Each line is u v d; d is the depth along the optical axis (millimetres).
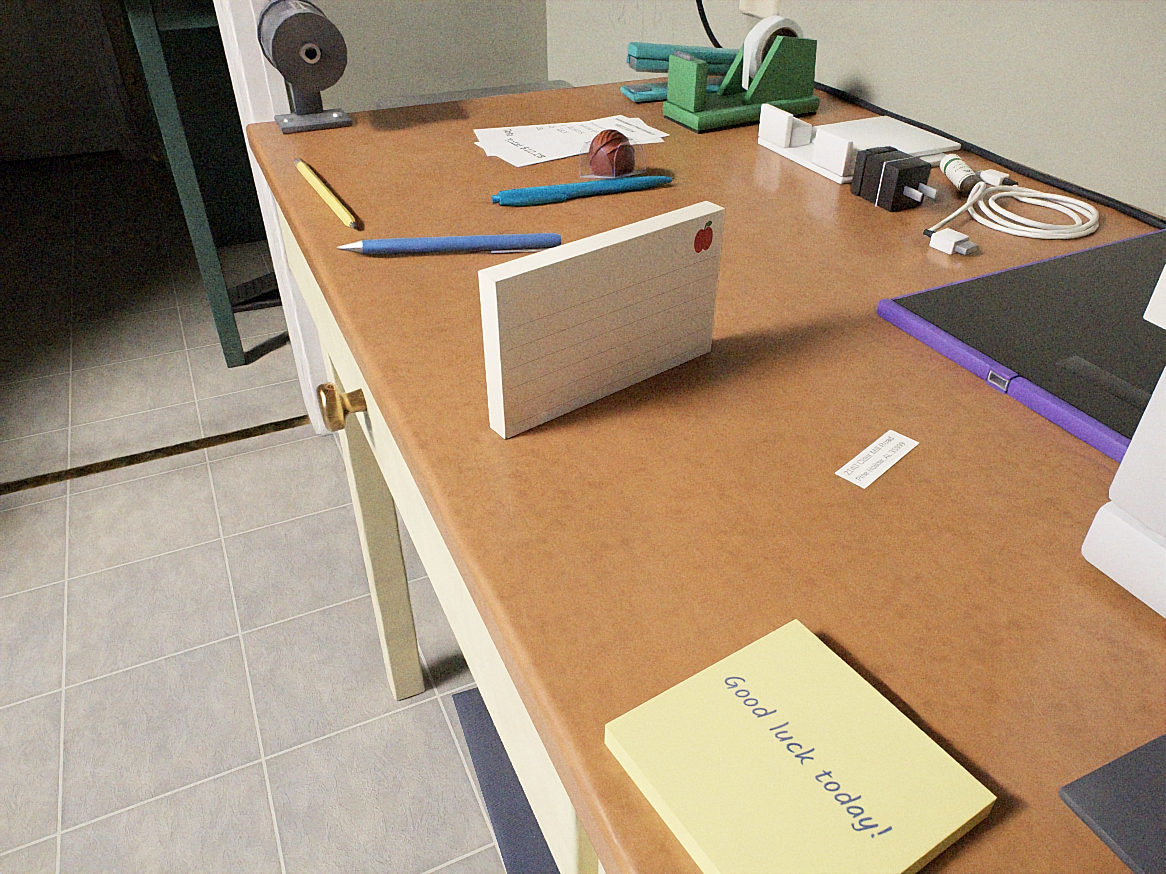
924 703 272
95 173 2872
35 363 1892
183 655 1242
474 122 777
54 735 1136
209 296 1779
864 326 471
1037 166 687
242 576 1370
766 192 637
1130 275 501
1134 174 620
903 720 256
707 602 306
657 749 248
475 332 464
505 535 334
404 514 501
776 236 571
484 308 355
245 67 1289
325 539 1440
